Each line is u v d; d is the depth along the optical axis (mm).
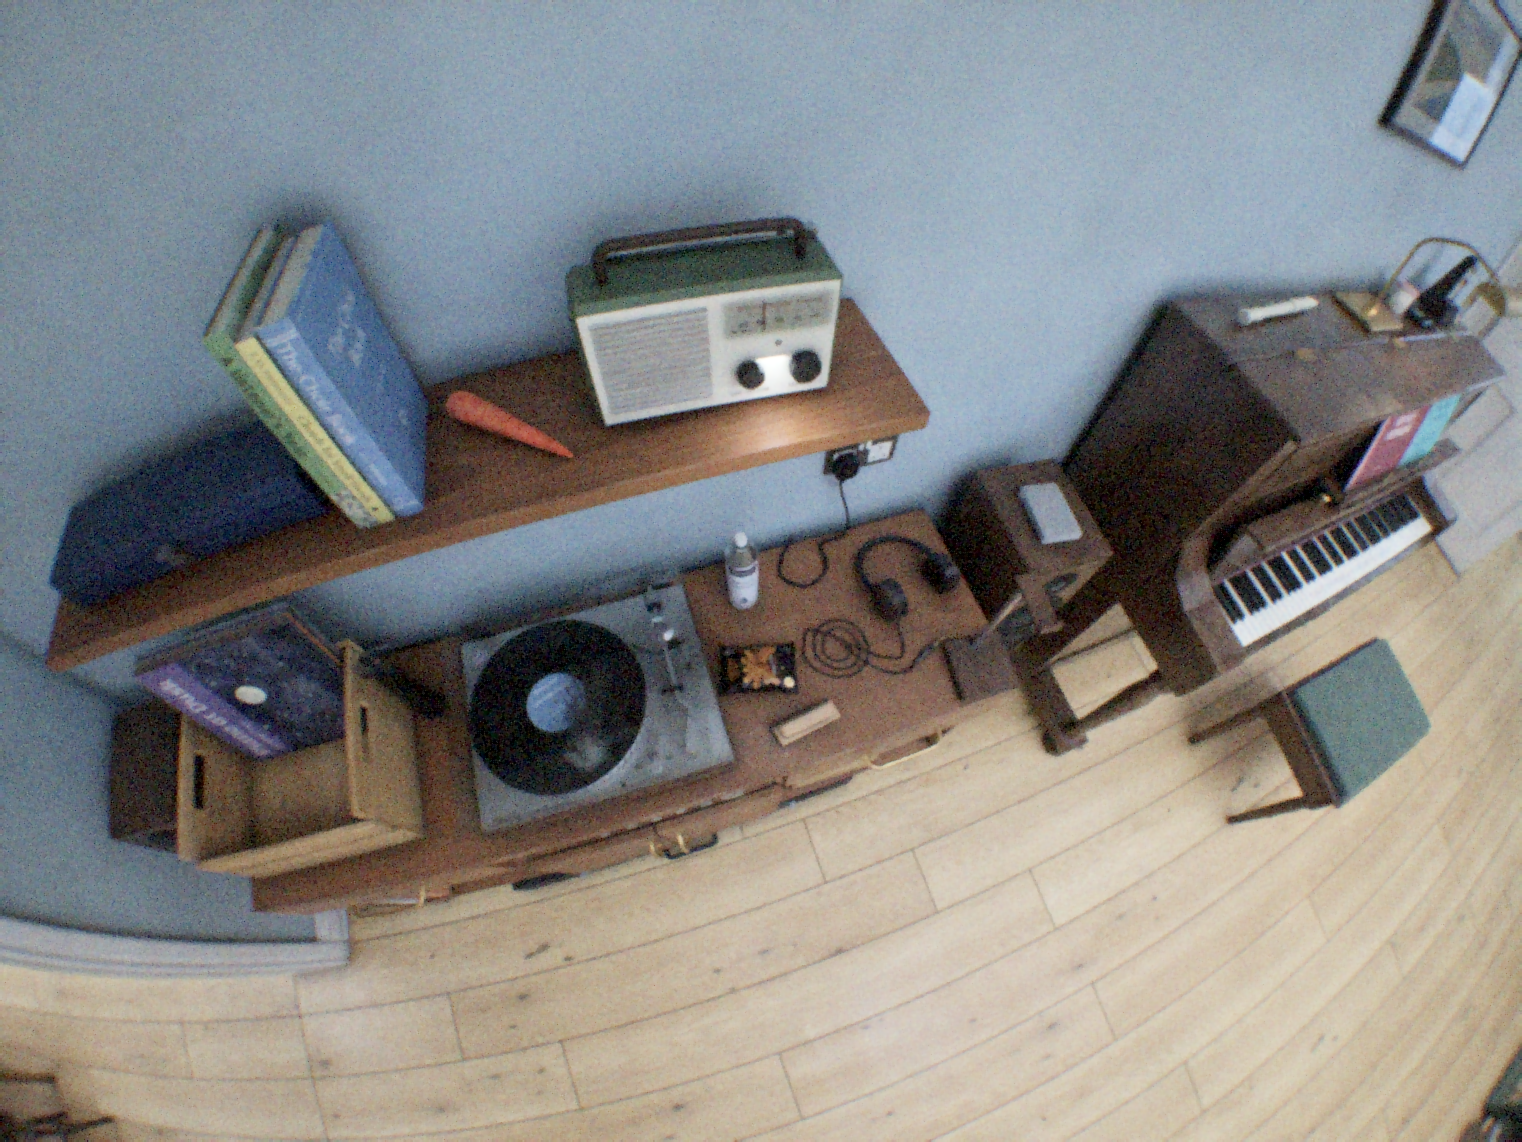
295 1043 1138
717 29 420
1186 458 980
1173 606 1101
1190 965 1373
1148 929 1435
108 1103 815
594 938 1400
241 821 782
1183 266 869
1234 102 590
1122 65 528
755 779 945
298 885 789
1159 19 476
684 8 396
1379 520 1325
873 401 634
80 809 653
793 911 1465
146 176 305
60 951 472
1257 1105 1123
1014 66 513
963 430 1098
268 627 685
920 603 1128
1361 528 1305
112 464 496
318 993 1227
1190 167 683
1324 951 1351
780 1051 1281
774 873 1514
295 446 412
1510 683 1848
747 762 958
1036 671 1672
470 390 623
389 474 481
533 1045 1242
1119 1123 1151
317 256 381
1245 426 839
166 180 319
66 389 396
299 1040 1145
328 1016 1199
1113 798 1639
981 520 1146
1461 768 1645
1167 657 1148
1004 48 493
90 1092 804
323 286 389
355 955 1300
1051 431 1211
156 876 787
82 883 594
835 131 538
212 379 494
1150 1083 1204
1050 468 1143
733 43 435
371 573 861
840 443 624
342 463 448
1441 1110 929
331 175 400
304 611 871
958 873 1526
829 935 1435
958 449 1151
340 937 1294
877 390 644
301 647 729
